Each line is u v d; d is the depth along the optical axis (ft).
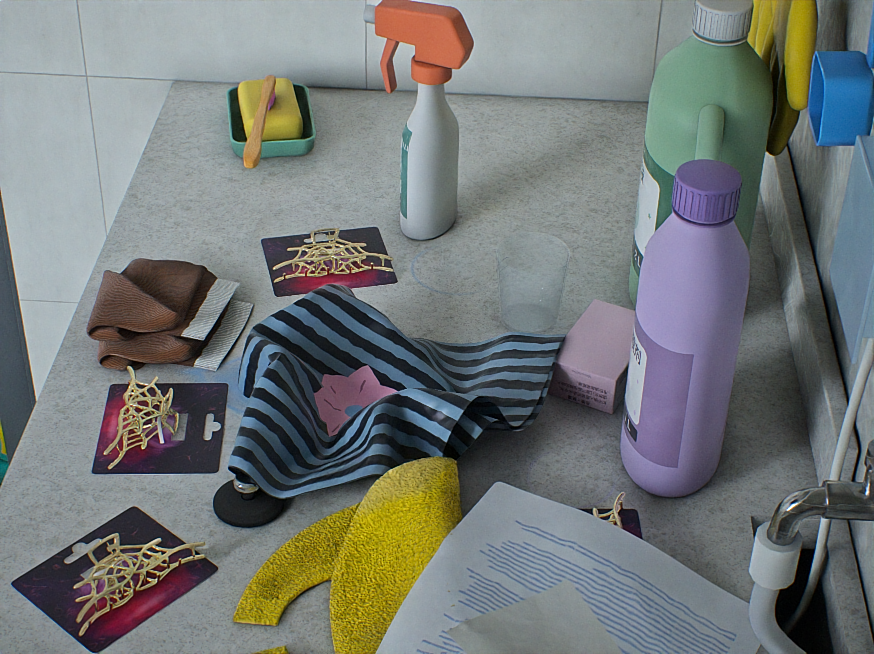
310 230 4.722
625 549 3.532
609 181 4.986
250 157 4.699
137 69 5.466
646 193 4.182
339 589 3.506
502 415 3.803
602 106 5.387
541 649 3.312
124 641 3.393
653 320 3.531
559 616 3.394
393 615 3.450
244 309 4.371
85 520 3.693
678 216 3.476
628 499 3.788
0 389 6.591
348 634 3.401
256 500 3.720
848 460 3.673
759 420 4.039
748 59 3.990
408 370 4.063
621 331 4.150
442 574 3.427
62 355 4.203
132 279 4.336
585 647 3.347
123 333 4.174
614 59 5.331
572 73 5.371
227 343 4.241
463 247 4.663
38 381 6.330
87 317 4.344
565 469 3.872
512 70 5.379
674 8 5.207
